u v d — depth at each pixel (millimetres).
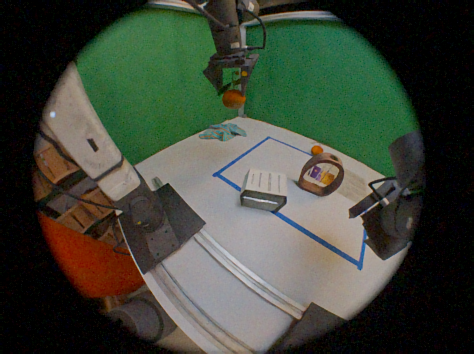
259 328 119
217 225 294
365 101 313
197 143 591
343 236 236
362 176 393
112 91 269
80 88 59
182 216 276
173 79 408
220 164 467
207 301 164
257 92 676
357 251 197
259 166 454
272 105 671
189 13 243
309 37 293
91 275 258
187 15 247
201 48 392
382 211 99
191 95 528
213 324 119
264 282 172
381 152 357
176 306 136
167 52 316
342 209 297
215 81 232
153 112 437
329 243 232
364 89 288
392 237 79
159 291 171
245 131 664
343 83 342
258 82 626
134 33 194
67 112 57
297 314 117
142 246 214
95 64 177
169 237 228
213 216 313
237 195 362
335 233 248
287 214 307
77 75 54
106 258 430
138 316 304
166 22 226
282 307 132
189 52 377
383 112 277
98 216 589
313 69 389
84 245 344
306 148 547
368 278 137
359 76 271
